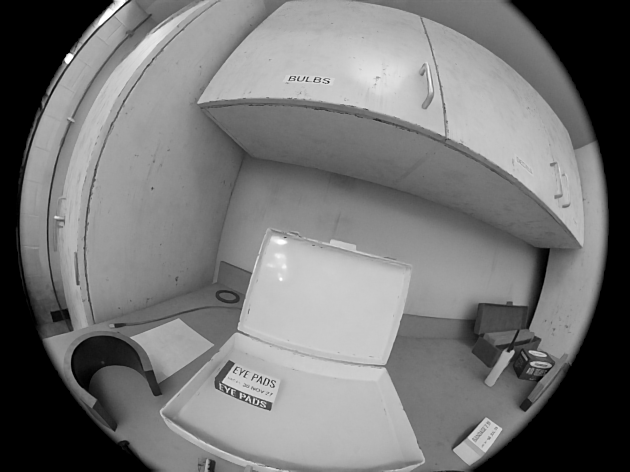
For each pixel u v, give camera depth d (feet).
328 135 1.161
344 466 0.213
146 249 0.974
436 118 0.729
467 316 1.580
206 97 0.937
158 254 1.110
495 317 1.259
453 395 0.579
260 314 1.120
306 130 1.164
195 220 1.537
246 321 1.100
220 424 0.343
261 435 0.357
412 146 0.943
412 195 1.825
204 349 0.828
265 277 1.203
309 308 1.138
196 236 1.598
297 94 0.836
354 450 0.309
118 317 0.586
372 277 1.199
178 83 0.785
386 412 0.564
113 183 0.599
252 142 1.586
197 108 1.093
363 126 0.932
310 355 0.949
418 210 1.804
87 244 0.444
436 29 0.760
